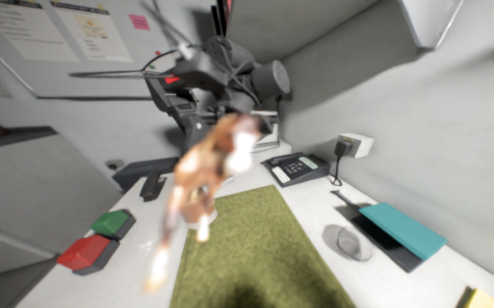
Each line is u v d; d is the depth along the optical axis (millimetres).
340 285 211
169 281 221
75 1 640
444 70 223
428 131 258
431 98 244
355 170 433
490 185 208
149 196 395
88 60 747
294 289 208
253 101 232
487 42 184
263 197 405
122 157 1071
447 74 222
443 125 238
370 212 281
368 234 283
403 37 260
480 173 214
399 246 259
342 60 387
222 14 482
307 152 674
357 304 193
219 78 158
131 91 876
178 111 342
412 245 215
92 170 1018
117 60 784
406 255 244
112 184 1151
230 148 75
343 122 433
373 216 269
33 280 663
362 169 409
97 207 988
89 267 222
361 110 369
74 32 683
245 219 330
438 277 221
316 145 593
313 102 545
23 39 642
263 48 525
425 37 215
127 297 203
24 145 708
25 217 654
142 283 219
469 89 206
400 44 266
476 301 189
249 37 432
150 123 1019
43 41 665
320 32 405
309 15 323
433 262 242
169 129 1088
